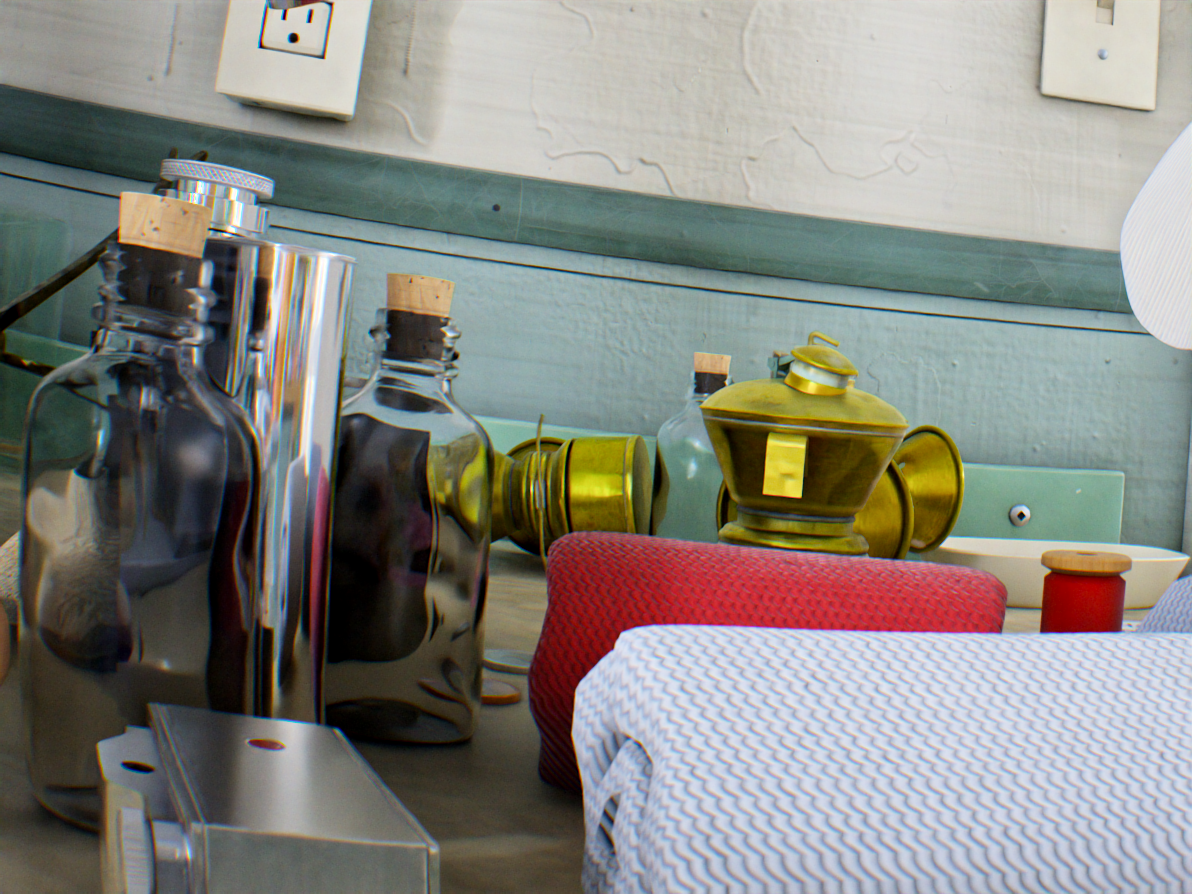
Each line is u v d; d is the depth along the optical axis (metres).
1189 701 0.176
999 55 0.851
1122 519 0.813
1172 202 0.377
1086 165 0.854
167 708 0.169
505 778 0.263
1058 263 0.827
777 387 0.369
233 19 0.680
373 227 0.718
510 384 0.723
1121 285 0.836
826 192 0.801
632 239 0.754
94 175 0.672
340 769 0.163
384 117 0.732
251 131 0.706
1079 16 0.866
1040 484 0.784
